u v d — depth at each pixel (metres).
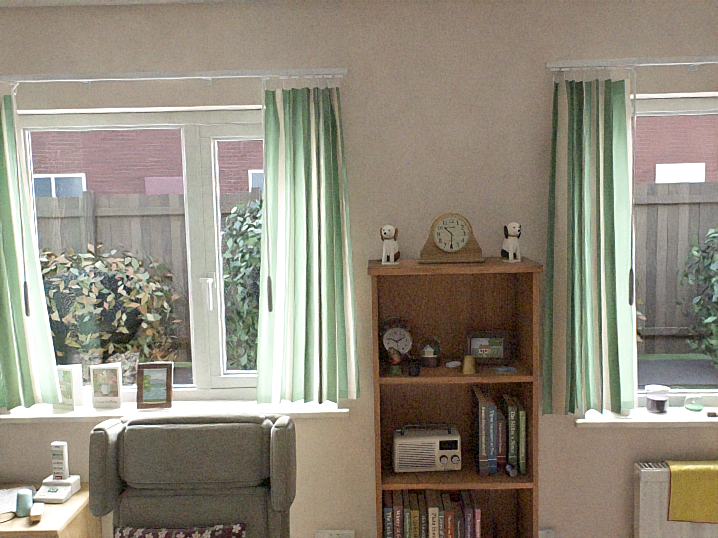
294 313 2.524
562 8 2.503
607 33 2.508
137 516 2.142
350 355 2.570
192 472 2.141
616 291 2.531
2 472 2.725
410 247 2.601
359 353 2.646
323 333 2.567
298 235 2.536
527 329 2.395
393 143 2.564
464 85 2.537
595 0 2.498
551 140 2.478
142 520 2.140
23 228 2.530
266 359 2.558
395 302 2.587
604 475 2.672
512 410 2.455
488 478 2.407
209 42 2.543
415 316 2.591
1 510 2.459
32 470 2.722
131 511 2.146
